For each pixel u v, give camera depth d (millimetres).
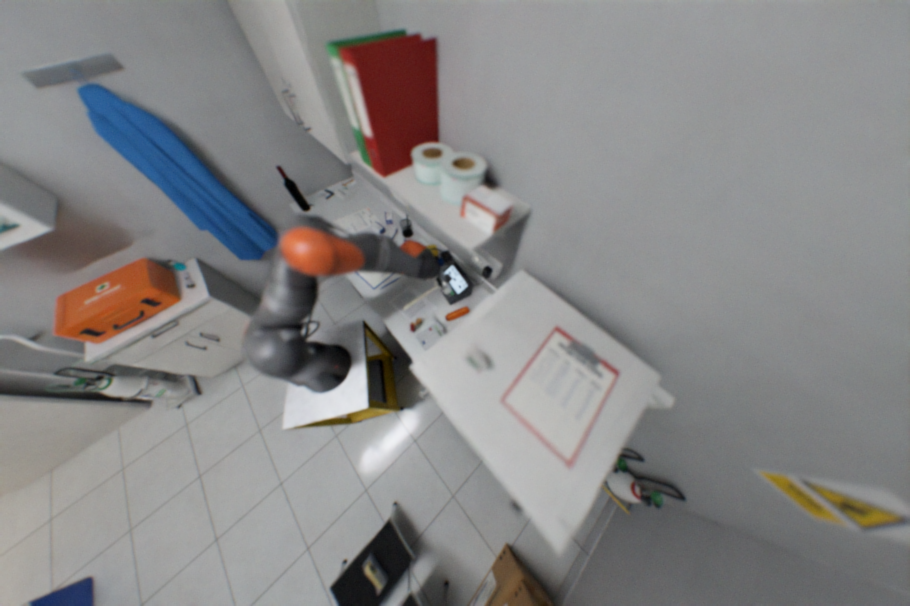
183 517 1380
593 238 622
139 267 1193
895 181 267
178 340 1365
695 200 422
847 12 232
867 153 271
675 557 967
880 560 530
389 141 710
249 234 1519
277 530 1363
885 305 326
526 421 569
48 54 732
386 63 565
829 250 337
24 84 736
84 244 1080
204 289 1318
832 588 616
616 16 359
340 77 605
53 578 1216
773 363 476
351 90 602
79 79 804
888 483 438
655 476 1099
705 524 972
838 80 259
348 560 1304
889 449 410
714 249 442
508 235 876
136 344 1216
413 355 1057
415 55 598
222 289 1509
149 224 1201
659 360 693
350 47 545
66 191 945
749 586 742
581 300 791
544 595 1147
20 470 1337
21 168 834
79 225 1031
